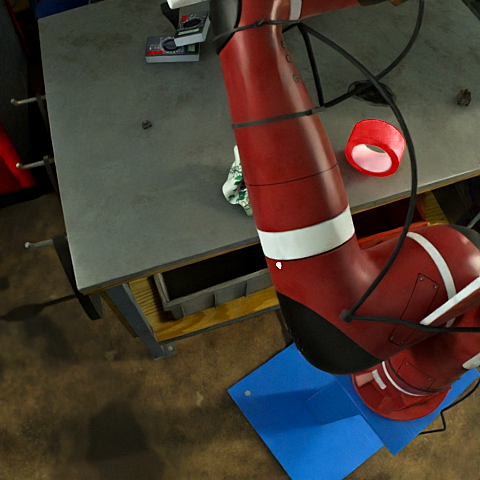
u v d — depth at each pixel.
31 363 1.609
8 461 1.453
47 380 1.584
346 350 0.512
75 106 1.019
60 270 1.766
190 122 0.998
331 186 0.480
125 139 0.978
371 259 0.537
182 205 0.911
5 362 1.606
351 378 0.841
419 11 0.454
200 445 1.502
